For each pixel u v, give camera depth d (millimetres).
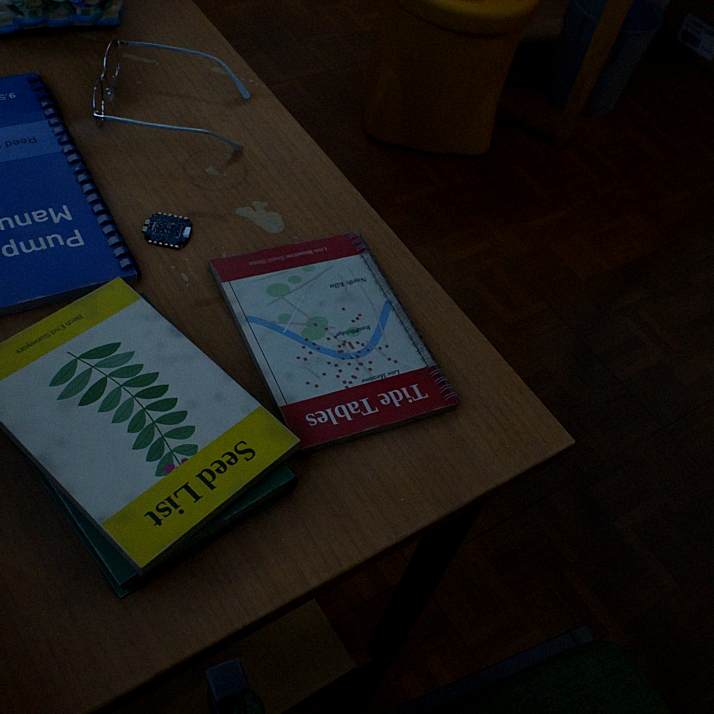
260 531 634
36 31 955
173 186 842
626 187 2204
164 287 761
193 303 756
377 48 2047
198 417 641
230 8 2384
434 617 1400
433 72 1957
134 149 865
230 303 751
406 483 682
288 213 848
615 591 1488
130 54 959
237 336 742
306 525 644
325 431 687
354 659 1109
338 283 788
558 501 1581
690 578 1531
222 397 655
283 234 829
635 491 1625
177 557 608
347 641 1350
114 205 812
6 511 609
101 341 667
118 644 567
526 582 1468
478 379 761
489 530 1518
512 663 949
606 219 2110
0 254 736
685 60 2645
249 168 878
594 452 1665
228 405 652
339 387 716
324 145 2091
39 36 950
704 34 2566
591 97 2318
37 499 619
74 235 764
